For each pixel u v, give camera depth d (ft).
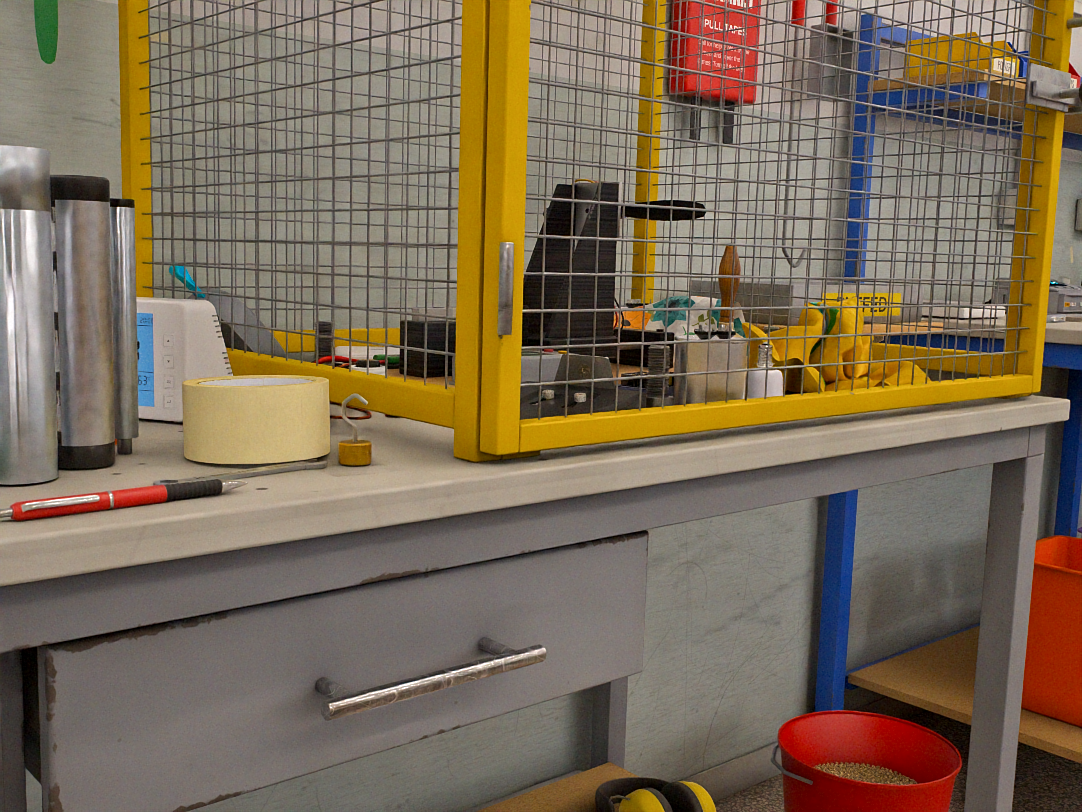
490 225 2.498
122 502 2.039
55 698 2.000
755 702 7.154
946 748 5.949
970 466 3.926
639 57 5.838
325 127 4.728
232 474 2.329
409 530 2.412
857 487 3.491
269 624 2.259
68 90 4.053
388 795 5.362
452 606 2.556
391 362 3.916
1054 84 3.952
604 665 2.901
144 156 3.977
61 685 2.004
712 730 6.905
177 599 2.091
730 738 7.031
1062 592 6.594
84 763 2.048
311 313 4.791
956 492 8.465
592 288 3.994
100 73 4.117
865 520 7.716
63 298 2.321
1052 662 6.689
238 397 2.423
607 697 5.976
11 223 2.133
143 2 3.911
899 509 7.979
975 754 4.426
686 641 6.644
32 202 2.152
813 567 7.387
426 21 4.984
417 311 3.653
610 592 2.883
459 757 5.620
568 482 2.606
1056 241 9.008
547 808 5.469
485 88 2.483
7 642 1.903
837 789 5.552
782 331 4.136
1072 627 6.574
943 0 7.571
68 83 4.050
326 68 4.699
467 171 2.536
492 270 2.504
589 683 2.874
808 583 7.372
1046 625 6.690
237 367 3.438
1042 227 4.071
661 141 6.015
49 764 2.013
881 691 7.206
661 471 2.806
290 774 2.332
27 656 2.197
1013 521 4.248
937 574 8.429
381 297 5.005
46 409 2.221
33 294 2.172
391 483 2.338
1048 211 4.056
